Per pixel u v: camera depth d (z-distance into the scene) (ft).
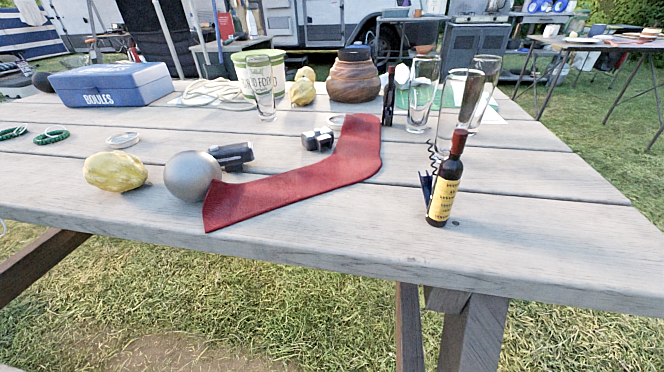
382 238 0.973
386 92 1.681
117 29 13.196
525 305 3.161
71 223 1.199
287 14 11.988
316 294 3.346
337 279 3.567
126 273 3.764
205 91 2.747
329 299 3.313
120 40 14.275
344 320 3.104
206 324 3.114
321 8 12.003
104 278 3.704
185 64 7.369
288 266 3.741
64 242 2.722
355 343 2.870
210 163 1.112
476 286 0.884
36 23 21.005
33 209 1.203
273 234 1.010
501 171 1.308
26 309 3.339
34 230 4.560
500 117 1.877
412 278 0.928
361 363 2.666
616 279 0.795
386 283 3.469
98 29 14.747
